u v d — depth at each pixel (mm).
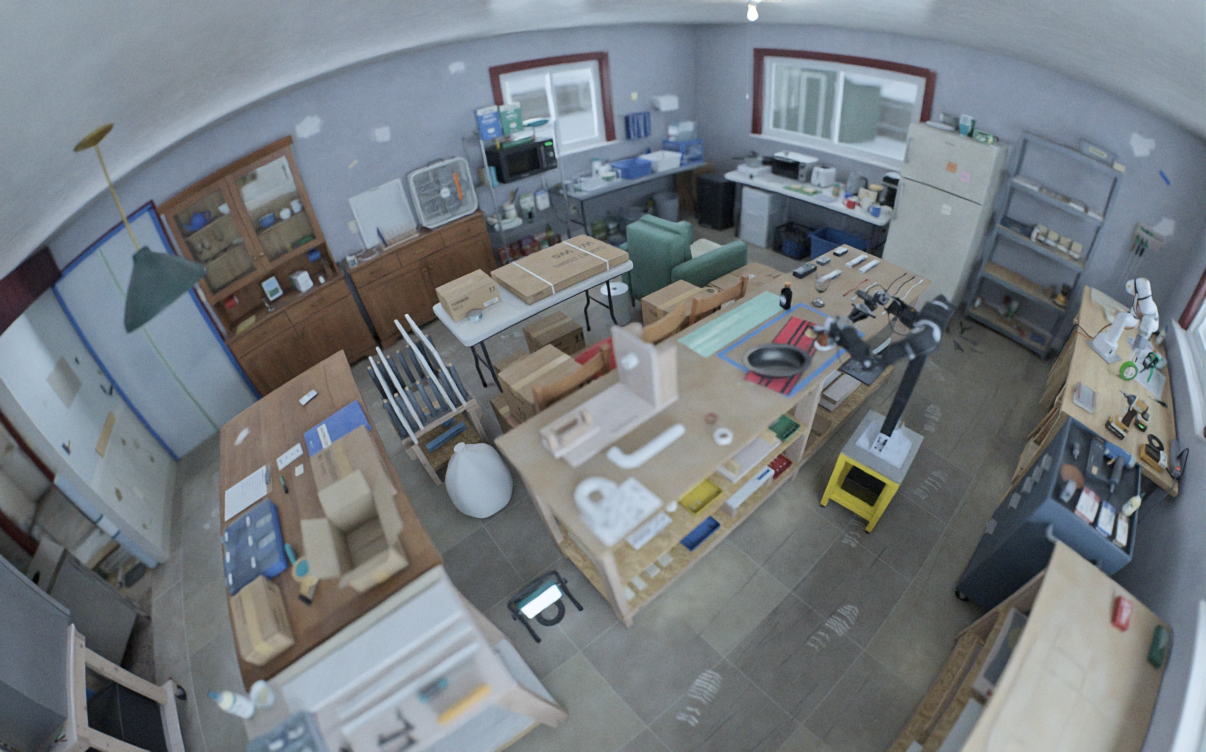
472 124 3383
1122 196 2087
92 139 425
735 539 2219
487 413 2959
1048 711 781
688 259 3179
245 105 1668
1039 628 960
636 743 1545
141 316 776
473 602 2010
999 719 808
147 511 1995
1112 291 2541
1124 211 2134
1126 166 1929
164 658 1509
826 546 2151
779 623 1890
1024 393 2856
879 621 1840
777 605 1953
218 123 1747
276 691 949
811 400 2002
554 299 2566
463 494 2152
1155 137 1589
